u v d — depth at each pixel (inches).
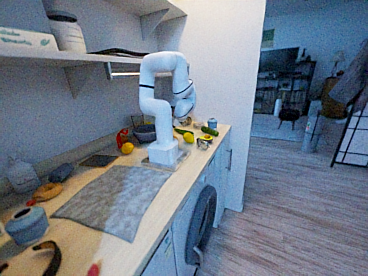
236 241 49.58
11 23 21.84
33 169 23.92
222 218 57.68
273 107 195.79
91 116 33.88
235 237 50.80
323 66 164.45
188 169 26.95
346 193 66.07
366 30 142.69
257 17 36.48
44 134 26.84
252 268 42.58
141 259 14.01
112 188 23.05
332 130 132.70
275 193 68.07
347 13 144.12
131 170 27.18
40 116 26.04
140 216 18.10
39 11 24.26
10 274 13.41
